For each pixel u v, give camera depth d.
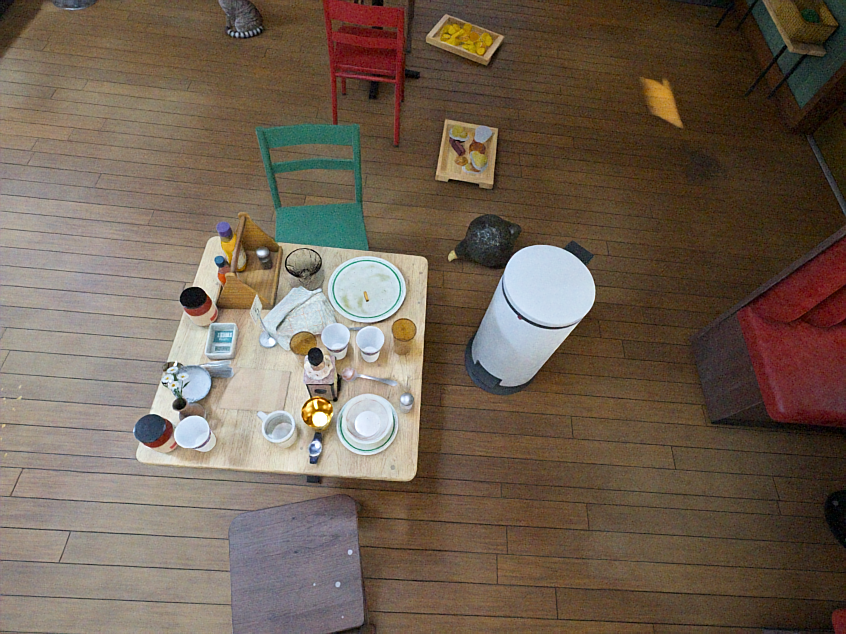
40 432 1.948
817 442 2.294
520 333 1.786
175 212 2.541
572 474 2.095
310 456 1.259
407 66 3.346
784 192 3.131
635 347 2.442
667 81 3.591
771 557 2.016
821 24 3.088
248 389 1.365
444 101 3.208
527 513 1.997
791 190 3.148
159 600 1.720
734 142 3.326
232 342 1.388
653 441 2.209
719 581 1.949
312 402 1.288
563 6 3.944
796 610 1.928
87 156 2.660
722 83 3.655
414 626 1.764
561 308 1.679
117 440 1.964
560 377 2.315
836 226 3.028
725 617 1.888
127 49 3.121
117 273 2.331
